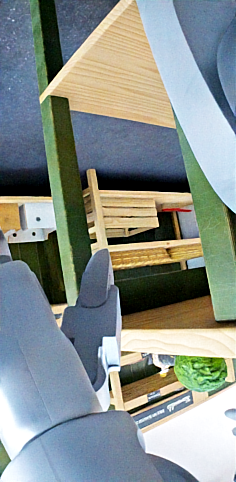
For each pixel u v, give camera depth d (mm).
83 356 145
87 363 142
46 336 126
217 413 5345
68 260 632
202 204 380
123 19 487
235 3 131
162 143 1871
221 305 366
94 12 846
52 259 2290
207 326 364
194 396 2744
